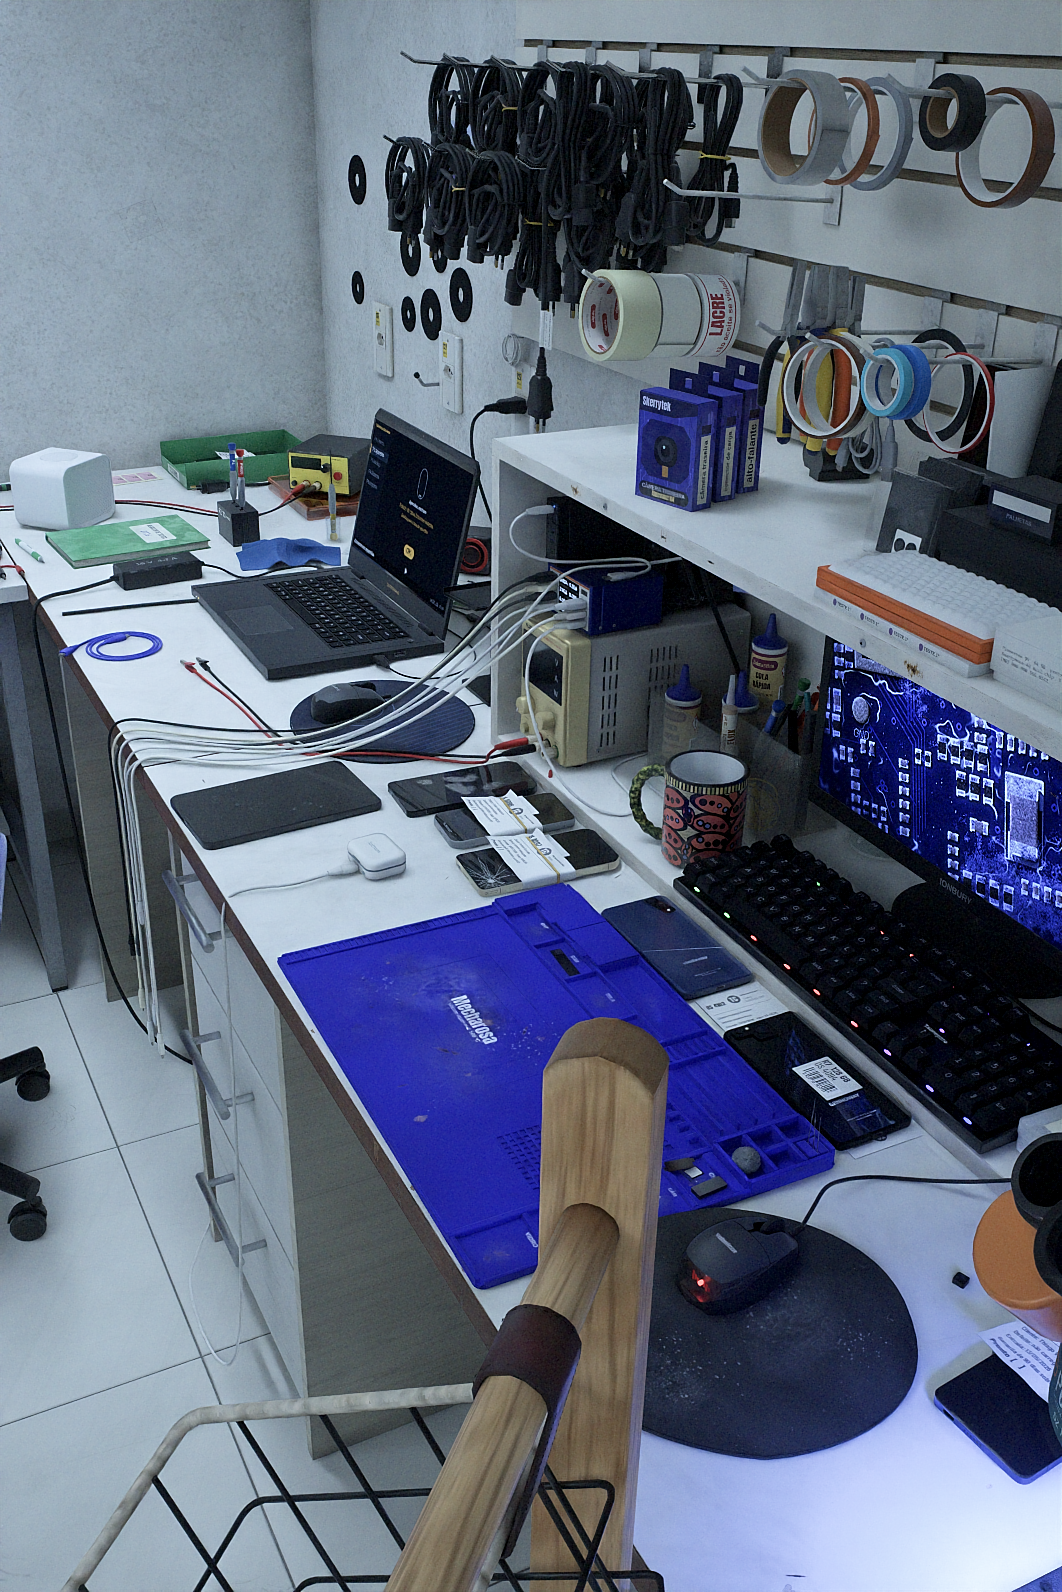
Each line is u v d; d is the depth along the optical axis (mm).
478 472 1959
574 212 1624
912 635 1088
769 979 1336
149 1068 2452
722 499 1423
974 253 1343
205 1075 1701
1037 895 1246
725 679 1736
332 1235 1644
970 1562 840
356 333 2779
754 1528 858
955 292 1373
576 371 2070
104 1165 2241
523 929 1422
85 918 2857
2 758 2999
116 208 2669
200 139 2684
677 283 1602
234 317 2845
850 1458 902
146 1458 1782
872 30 1401
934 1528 859
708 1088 1213
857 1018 1238
